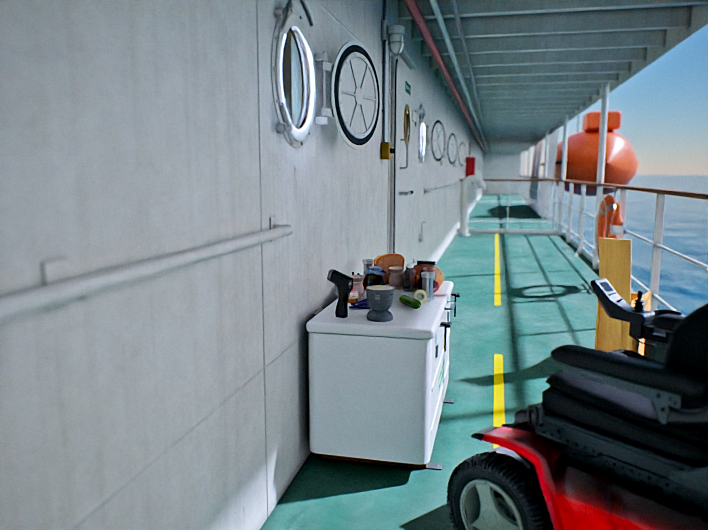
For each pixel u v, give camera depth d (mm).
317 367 2318
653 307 4678
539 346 4095
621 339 3651
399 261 3079
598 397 1570
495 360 3785
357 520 2039
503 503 1756
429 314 2414
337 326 2266
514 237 11043
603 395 1572
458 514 1830
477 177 11187
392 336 2225
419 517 2057
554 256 8528
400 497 2185
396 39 3711
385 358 2251
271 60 1942
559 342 4192
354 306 2522
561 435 1631
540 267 7531
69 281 951
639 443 1500
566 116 11057
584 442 1584
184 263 1285
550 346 4095
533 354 3914
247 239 1612
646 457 1454
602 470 1521
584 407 1597
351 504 2138
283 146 2086
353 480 2306
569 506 1521
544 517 1623
